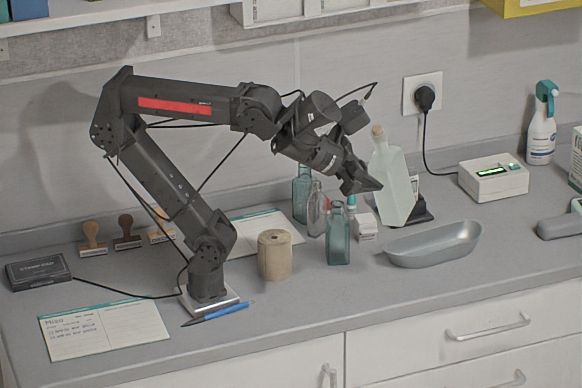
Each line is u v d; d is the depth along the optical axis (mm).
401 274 2435
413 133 2727
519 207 2635
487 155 2801
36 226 2515
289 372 2348
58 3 2090
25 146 2440
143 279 2435
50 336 2280
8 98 2386
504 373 2535
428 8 2610
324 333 2321
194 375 2278
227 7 2459
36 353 2245
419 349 2431
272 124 2126
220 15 2462
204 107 2156
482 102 2752
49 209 2517
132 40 2424
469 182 2662
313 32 2537
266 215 2617
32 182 2479
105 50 2414
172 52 2454
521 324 2441
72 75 2409
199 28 2459
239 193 2631
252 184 2641
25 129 2425
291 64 2555
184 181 2277
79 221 2534
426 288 2394
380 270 2448
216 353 2259
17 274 2420
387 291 2388
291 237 2408
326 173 2203
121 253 2513
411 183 2569
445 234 2522
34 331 2300
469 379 2510
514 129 2813
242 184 2640
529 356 2537
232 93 2155
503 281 2412
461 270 2443
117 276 2445
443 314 2413
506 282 2414
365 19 2572
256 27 2406
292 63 2555
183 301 2353
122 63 2429
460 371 2492
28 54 2367
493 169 2658
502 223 2584
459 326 2440
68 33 2375
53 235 2529
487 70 2720
